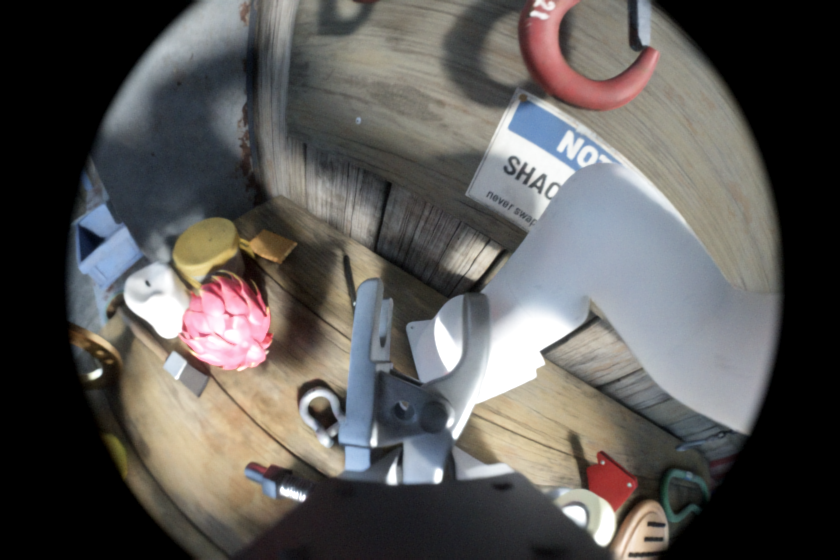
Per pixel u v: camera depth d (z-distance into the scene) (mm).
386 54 153
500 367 196
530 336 149
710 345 50
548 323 134
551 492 117
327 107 215
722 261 108
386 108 194
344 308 287
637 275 79
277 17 155
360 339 103
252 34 165
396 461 93
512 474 52
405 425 95
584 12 68
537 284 129
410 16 120
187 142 199
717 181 82
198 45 110
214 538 67
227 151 283
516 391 289
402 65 157
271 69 224
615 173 85
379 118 205
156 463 80
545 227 121
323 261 321
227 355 149
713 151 72
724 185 78
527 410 273
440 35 127
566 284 115
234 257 224
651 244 72
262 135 329
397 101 185
